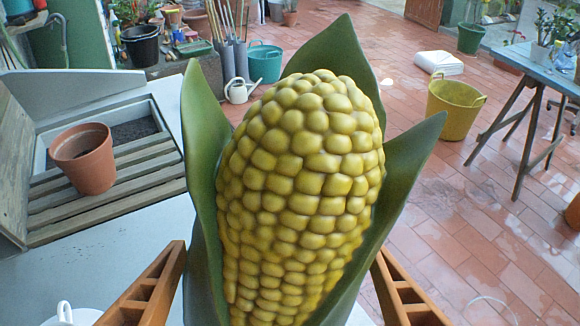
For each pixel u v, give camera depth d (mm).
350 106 66
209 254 75
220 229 75
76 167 479
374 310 1288
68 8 1282
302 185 65
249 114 73
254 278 74
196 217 78
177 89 829
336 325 88
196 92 76
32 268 416
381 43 3607
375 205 75
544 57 1393
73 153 549
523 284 1341
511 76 3135
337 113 65
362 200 69
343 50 89
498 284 1352
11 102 602
